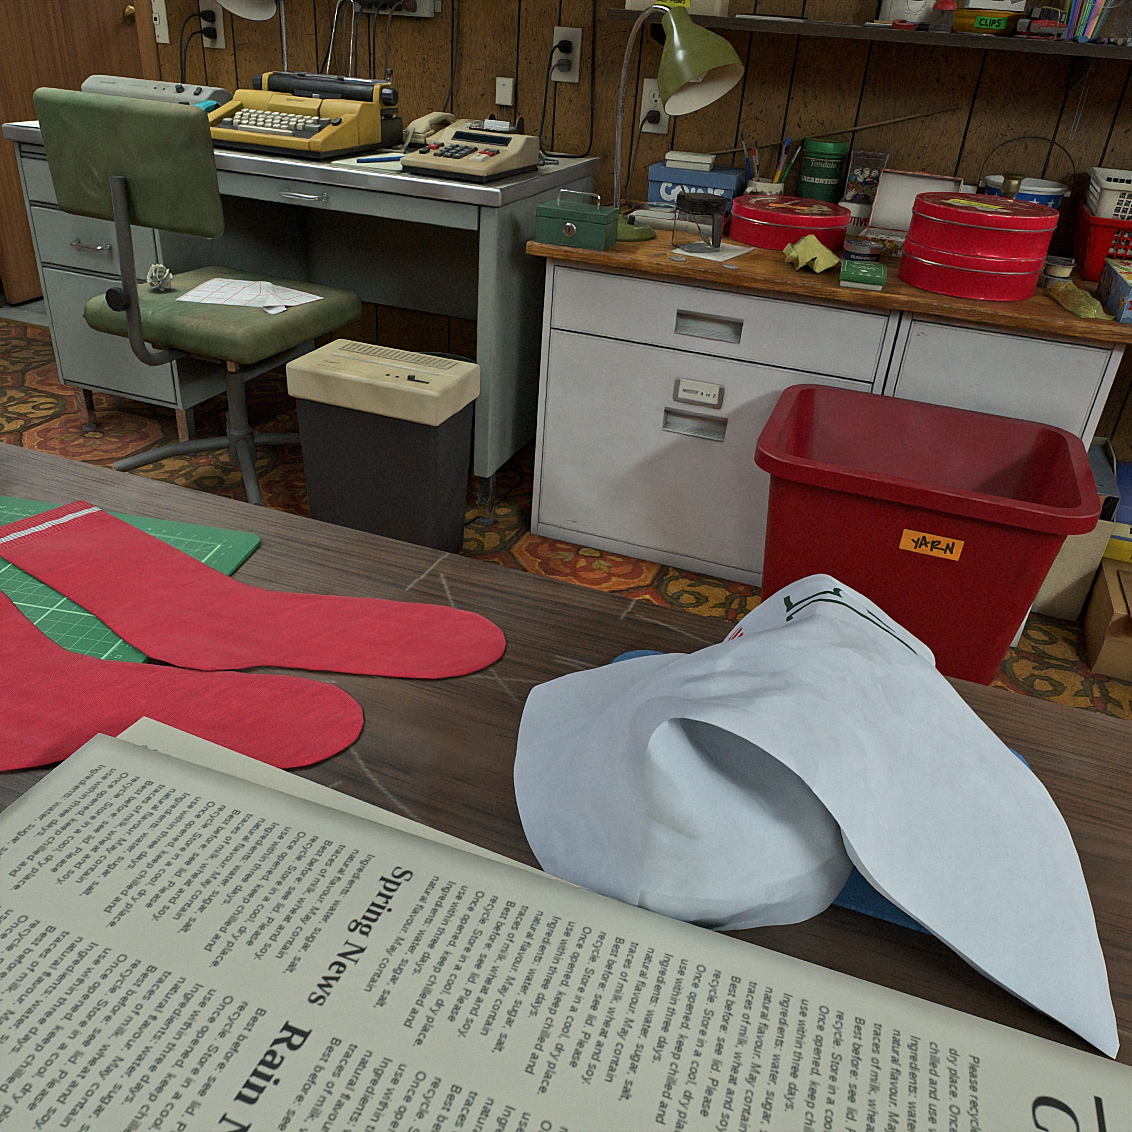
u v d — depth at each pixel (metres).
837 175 2.139
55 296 2.351
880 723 0.346
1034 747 0.477
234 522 0.623
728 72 1.782
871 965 0.359
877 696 0.353
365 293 2.700
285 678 0.482
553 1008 0.306
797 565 1.607
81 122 1.723
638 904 0.345
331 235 2.657
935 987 0.352
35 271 3.483
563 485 2.129
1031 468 1.725
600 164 2.340
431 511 1.931
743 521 2.016
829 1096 0.287
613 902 0.344
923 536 1.499
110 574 0.551
